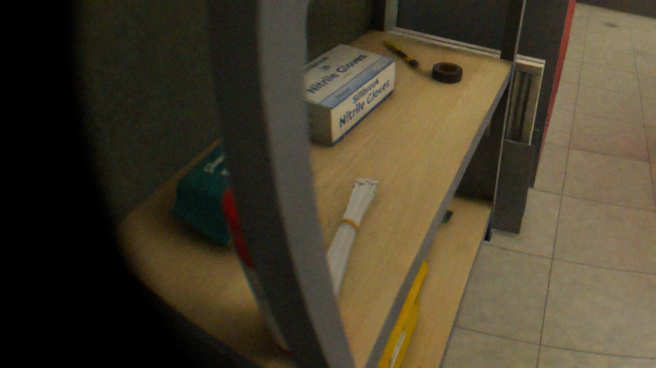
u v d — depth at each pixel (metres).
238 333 0.263
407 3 1.217
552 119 1.943
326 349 0.220
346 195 0.514
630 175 1.655
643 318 1.010
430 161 0.638
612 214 1.415
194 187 0.352
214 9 0.153
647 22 3.768
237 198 0.180
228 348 0.242
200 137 0.475
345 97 0.616
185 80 0.439
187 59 0.441
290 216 0.188
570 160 1.673
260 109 0.164
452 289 0.849
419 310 0.767
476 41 1.241
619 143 1.865
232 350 0.242
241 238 0.225
